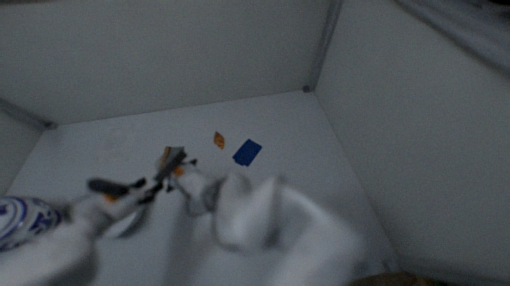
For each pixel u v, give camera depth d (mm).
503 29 310
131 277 674
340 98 903
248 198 280
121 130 1059
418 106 510
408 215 610
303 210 263
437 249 527
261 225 252
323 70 1029
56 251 300
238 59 935
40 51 734
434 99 465
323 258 207
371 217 773
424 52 469
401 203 631
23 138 966
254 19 781
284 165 916
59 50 744
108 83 915
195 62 904
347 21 750
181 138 1020
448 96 432
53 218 725
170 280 667
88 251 325
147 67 880
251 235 247
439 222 507
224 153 961
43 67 789
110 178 895
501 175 363
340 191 837
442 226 501
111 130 1060
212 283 660
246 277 667
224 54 896
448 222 483
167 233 754
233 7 727
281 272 212
